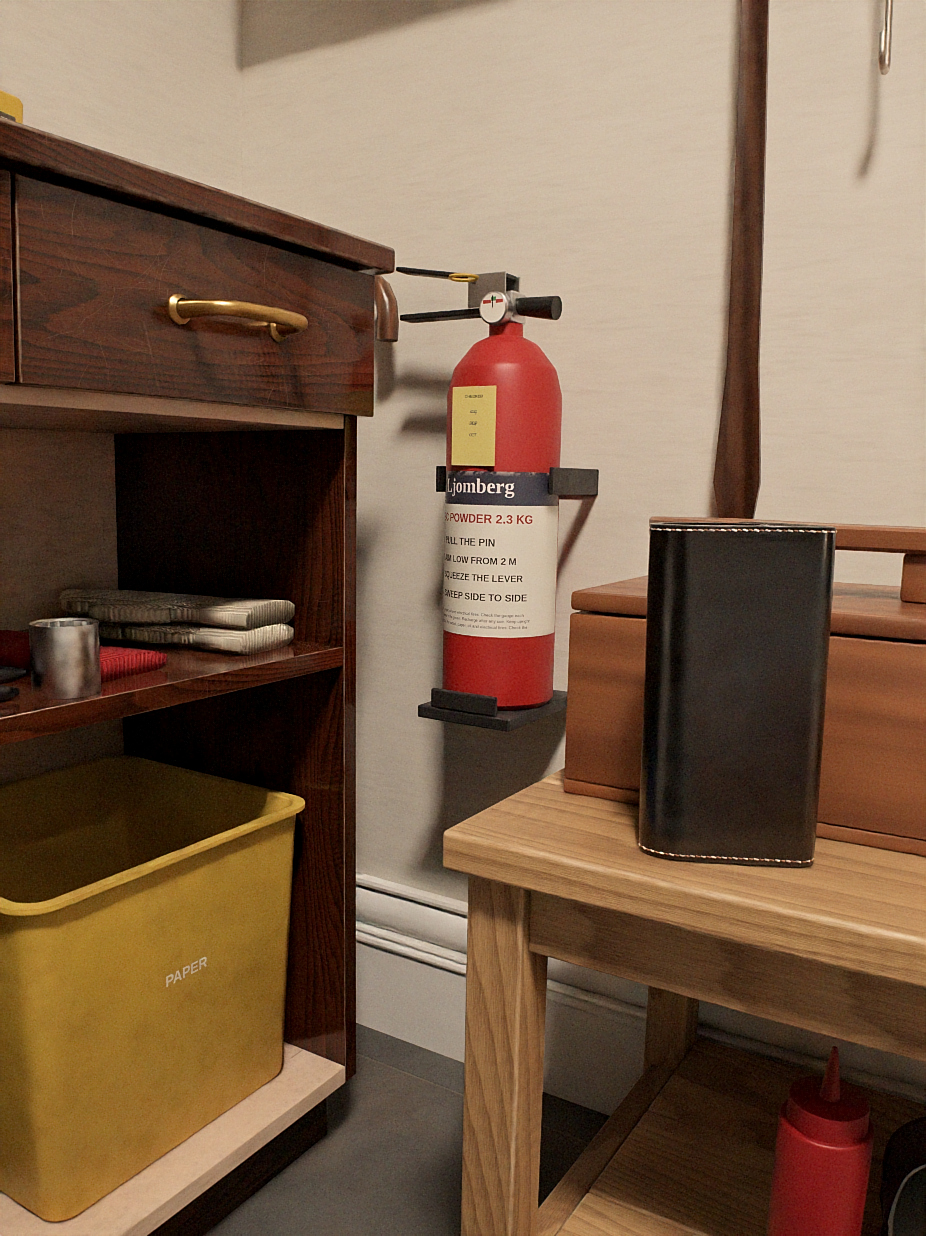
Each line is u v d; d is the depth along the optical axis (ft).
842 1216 1.831
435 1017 3.759
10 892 3.081
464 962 3.654
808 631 1.748
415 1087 3.551
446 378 3.472
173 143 3.553
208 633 2.784
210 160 3.710
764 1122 2.711
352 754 3.016
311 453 2.914
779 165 2.804
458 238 3.382
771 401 2.899
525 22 3.158
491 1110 2.074
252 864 2.821
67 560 3.248
